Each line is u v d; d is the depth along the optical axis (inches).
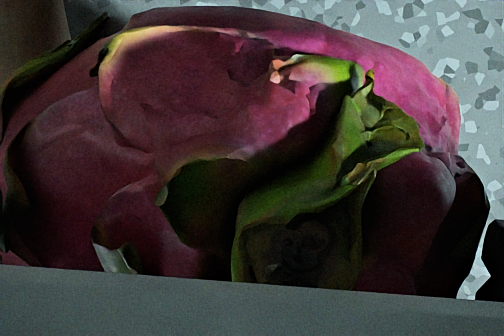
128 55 4.74
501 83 7.51
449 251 4.75
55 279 2.63
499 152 7.67
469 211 4.75
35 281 2.58
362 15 7.49
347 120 3.96
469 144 7.68
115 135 4.55
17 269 2.71
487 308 2.69
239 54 4.52
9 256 5.36
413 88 4.95
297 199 3.59
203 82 4.46
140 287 2.61
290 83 4.19
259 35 4.77
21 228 4.92
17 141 4.97
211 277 4.25
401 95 4.78
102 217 4.36
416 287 4.49
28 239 4.90
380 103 4.20
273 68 4.24
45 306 2.44
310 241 3.59
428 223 4.05
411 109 4.75
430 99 5.07
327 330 2.44
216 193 4.01
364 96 4.25
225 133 4.09
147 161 4.29
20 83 5.93
